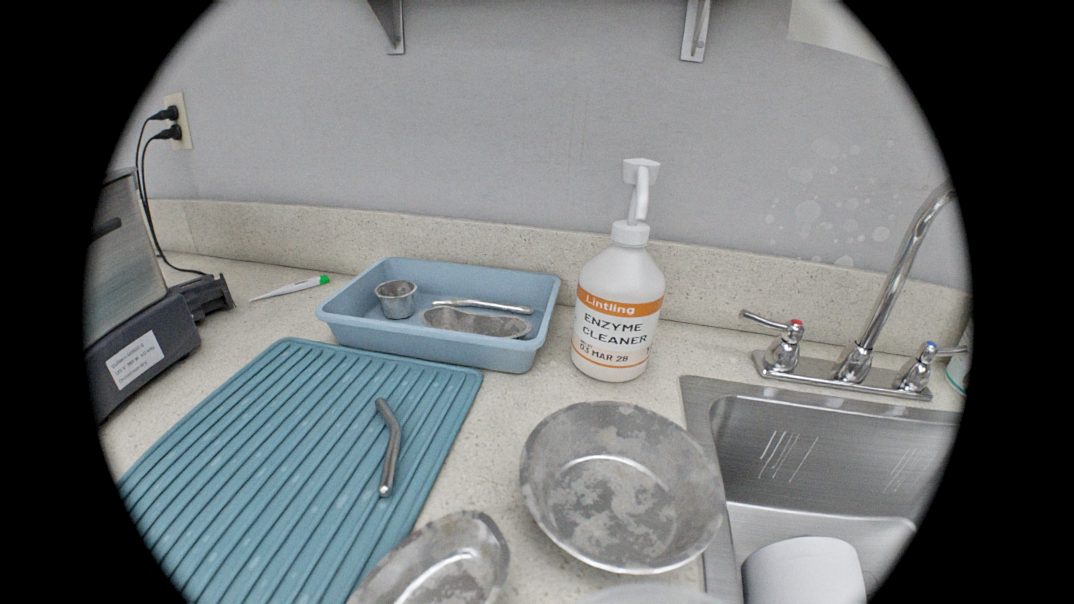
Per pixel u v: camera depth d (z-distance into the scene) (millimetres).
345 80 547
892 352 538
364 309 574
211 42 550
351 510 308
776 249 530
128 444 339
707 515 275
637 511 323
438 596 258
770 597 331
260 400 411
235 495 307
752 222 521
